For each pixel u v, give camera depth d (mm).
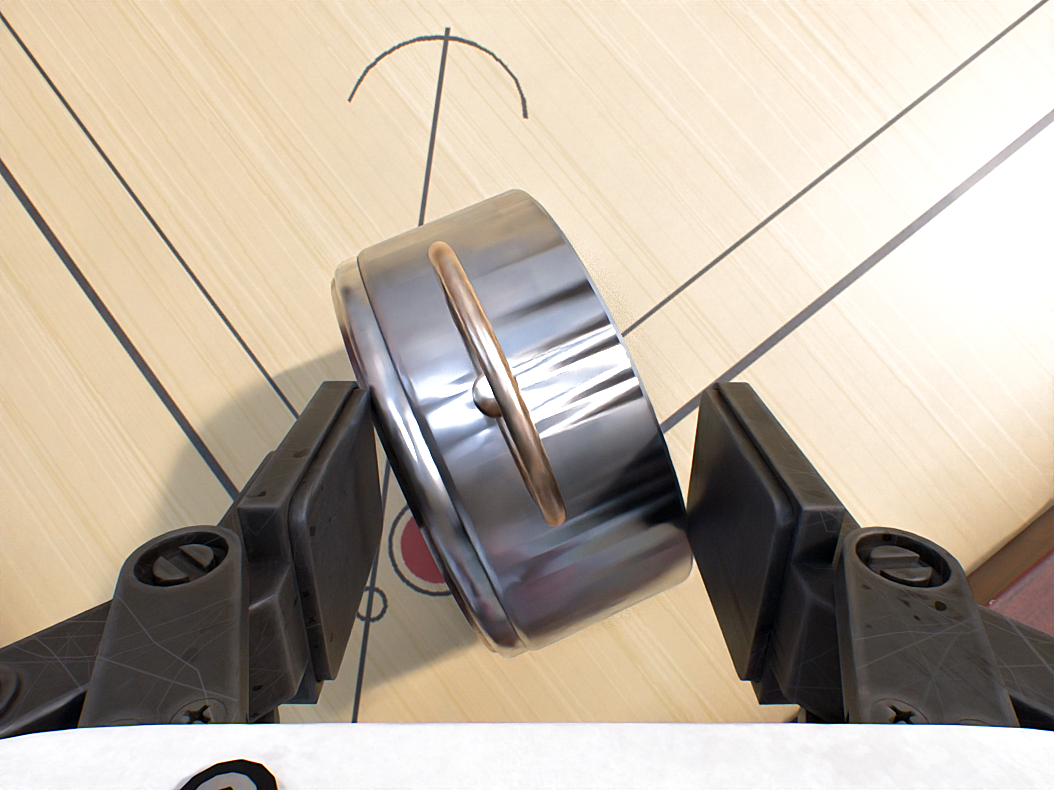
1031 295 207
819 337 209
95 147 226
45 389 219
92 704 54
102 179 225
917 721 52
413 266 123
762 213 214
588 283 114
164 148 225
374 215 220
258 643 74
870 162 214
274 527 76
